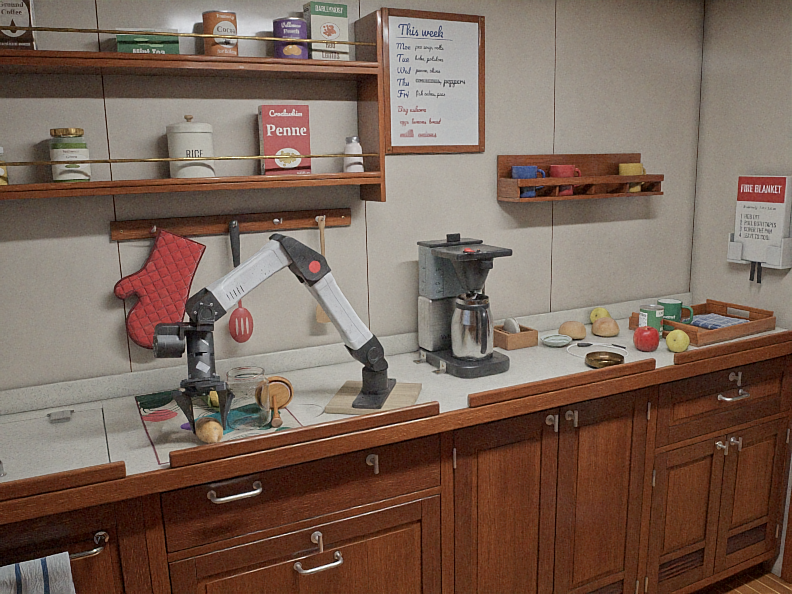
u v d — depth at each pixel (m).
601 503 1.897
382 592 1.620
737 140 2.328
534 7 2.077
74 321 1.657
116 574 1.334
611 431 1.865
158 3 1.617
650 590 2.057
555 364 1.918
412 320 2.076
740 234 2.305
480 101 2.032
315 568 1.484
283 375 1.876
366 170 1.865
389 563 1.614
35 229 1.585
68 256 1.626
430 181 2.022
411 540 1.631
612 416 1.861
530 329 2.122
